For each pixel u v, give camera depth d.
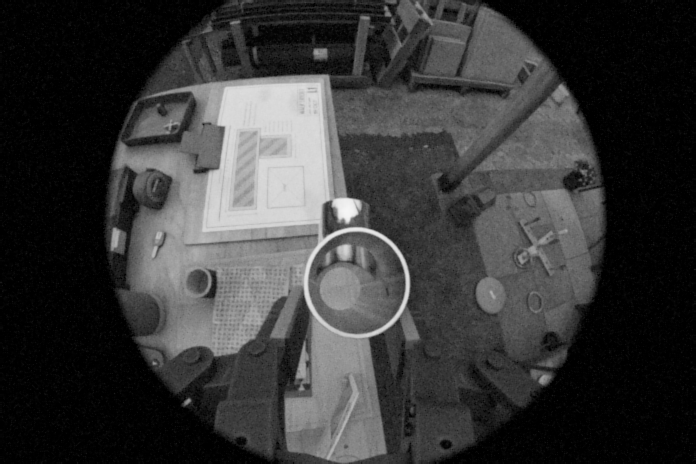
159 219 0.445
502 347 1.248
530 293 1.377
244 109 0.559
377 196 1.463
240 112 0.554
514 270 1.429
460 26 1.501
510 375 0.054
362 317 0.109
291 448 0.337
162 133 0.512
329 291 0.441
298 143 0.541
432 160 1.640
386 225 1.422
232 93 0.574
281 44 1.519
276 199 0.486
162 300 0.393
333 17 1.275
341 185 0.525
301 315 0.090
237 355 0.060
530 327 1.308
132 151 0.489
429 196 1.531
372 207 1.452
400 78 1.926
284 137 0.543
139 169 0.476
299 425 0.354
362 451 0.349
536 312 1.332
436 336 1.229
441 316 1.270
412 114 1.778
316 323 0.419
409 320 0.081
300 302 0.090
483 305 1.298
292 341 0.075
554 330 1.316
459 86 1.938
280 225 0.468
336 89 1.775
